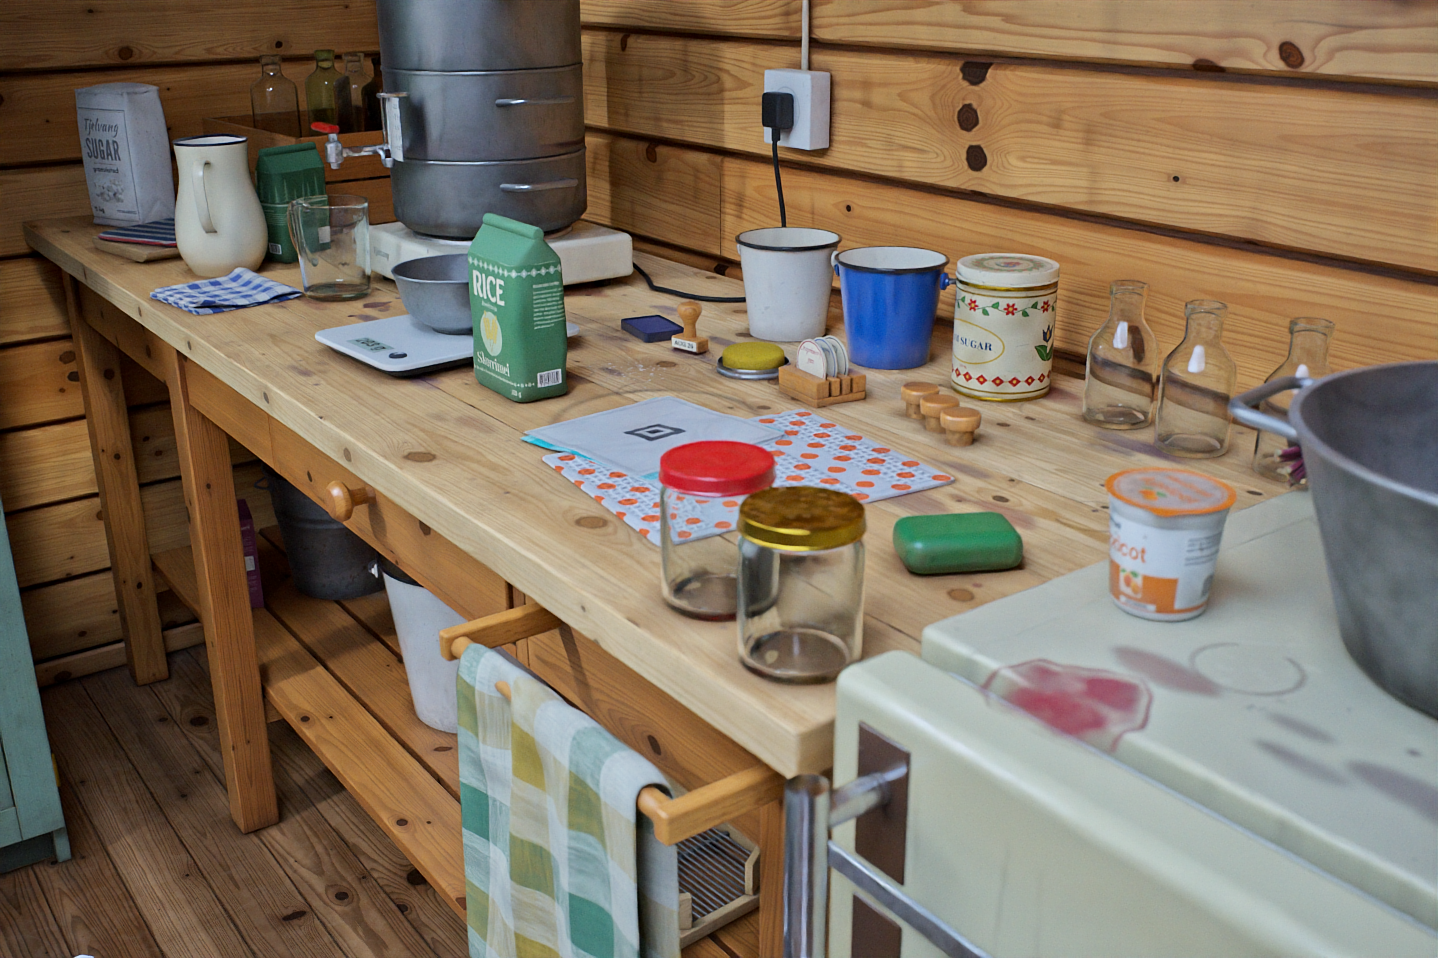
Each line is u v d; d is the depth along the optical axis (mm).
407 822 1692
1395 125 1094
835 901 778
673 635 871
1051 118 1363
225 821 2078
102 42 2236
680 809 812
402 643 1870
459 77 1596
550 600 974
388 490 1178
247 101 2393
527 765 945
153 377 2429
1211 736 661
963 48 1436
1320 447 663
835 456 1165
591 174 2066
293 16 2399
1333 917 543
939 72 1468
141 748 2270
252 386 1422
